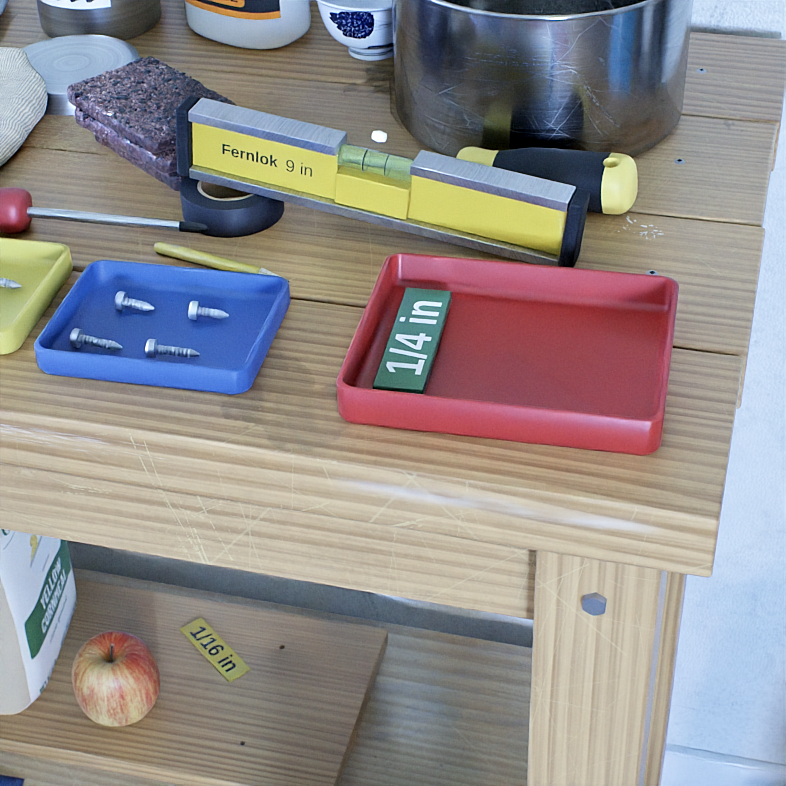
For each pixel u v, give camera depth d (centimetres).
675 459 68.1
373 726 134.6
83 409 72.3
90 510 81.5
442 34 85.9
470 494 67.8
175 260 82.7
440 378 73.0
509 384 72.4
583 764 80.5
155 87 91.0
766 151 90.5
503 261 77.6
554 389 72.0
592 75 85.1
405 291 77.7
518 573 75.9
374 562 78.2
